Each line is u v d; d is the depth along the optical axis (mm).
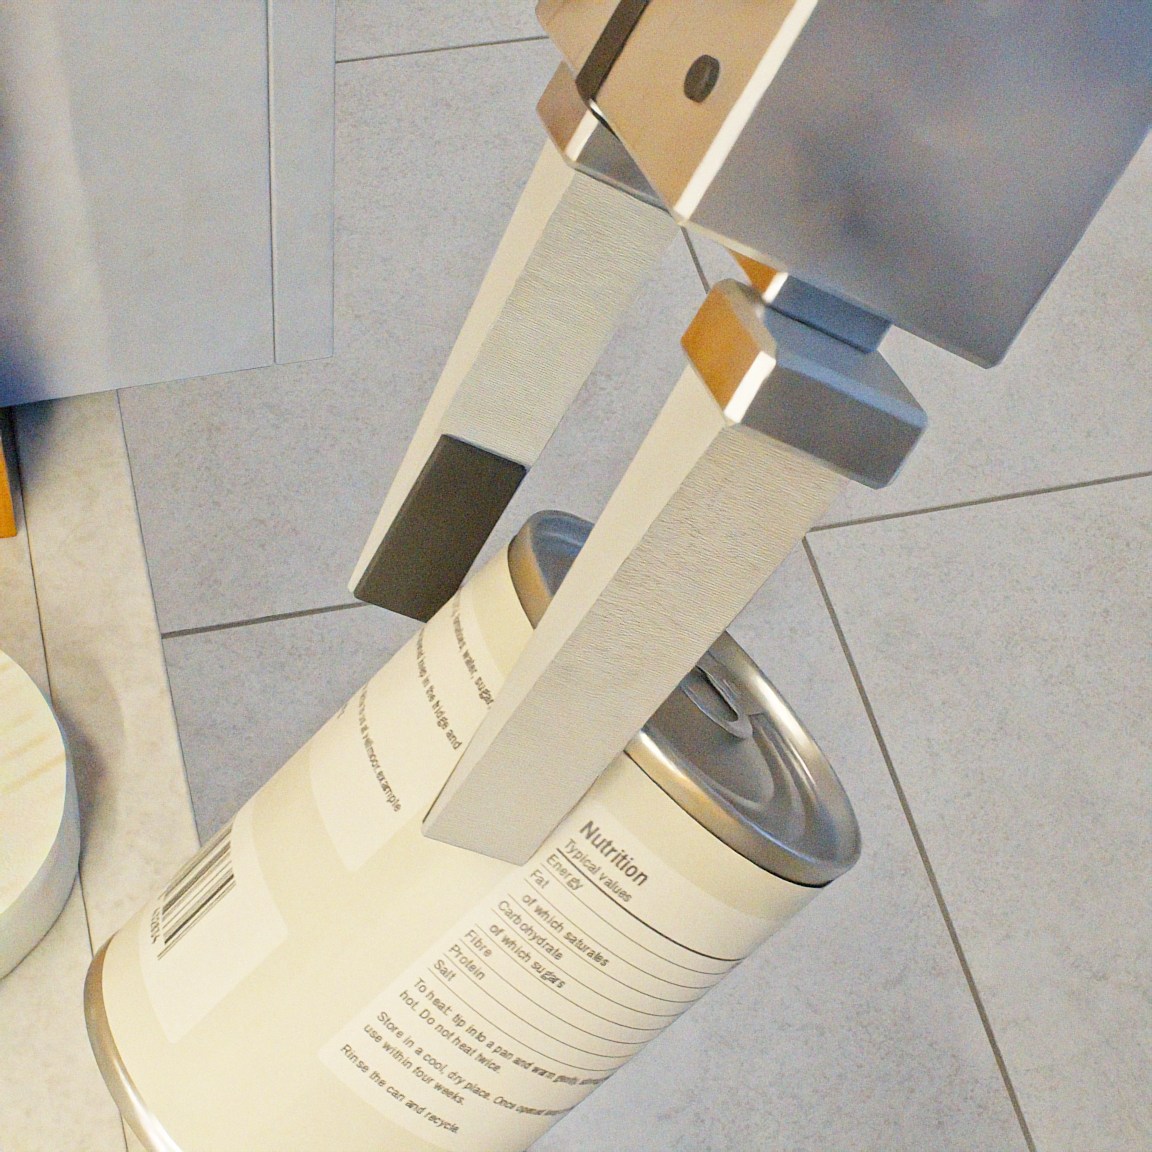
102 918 609
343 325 1951
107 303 679
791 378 285
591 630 312
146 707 649
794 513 304
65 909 610
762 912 354
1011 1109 1580
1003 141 290
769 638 1799
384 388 1914
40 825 589
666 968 353
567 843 341
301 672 1744
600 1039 359
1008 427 1948
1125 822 1727
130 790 633
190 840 626
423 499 379
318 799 362
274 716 1719
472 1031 352
